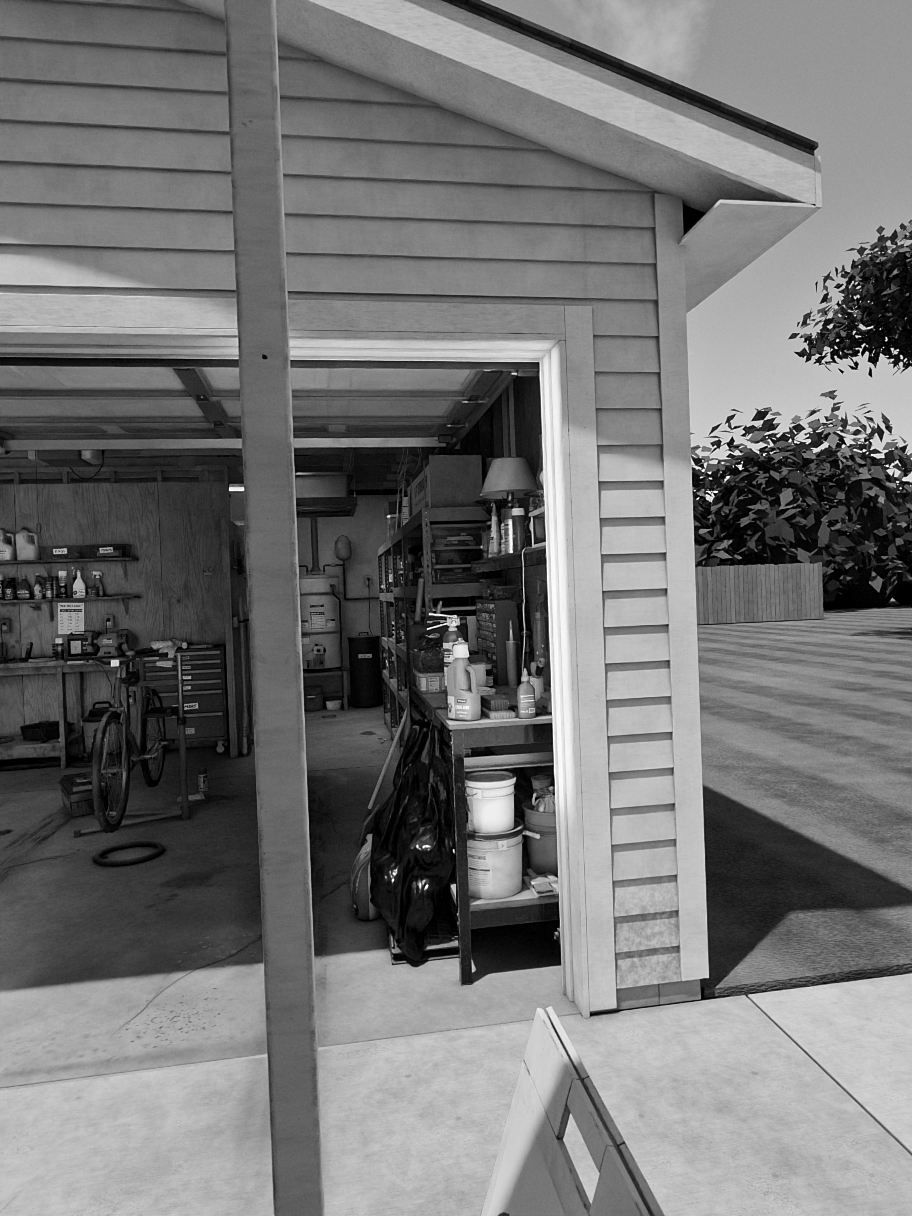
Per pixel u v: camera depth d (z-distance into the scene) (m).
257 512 0.488
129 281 2.289
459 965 2.779
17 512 7.114
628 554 2.549
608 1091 2.153
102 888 3.830
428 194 2.434
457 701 2.802
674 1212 1.732
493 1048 2.375
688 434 2.564
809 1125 1.990
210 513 7.384
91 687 7.225
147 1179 1.890
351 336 2.387
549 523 2.643
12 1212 1.803
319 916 3.399
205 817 5.010
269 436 0.489
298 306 2.361
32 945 3.217
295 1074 0.494
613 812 2.545
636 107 2.239
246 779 6.015
